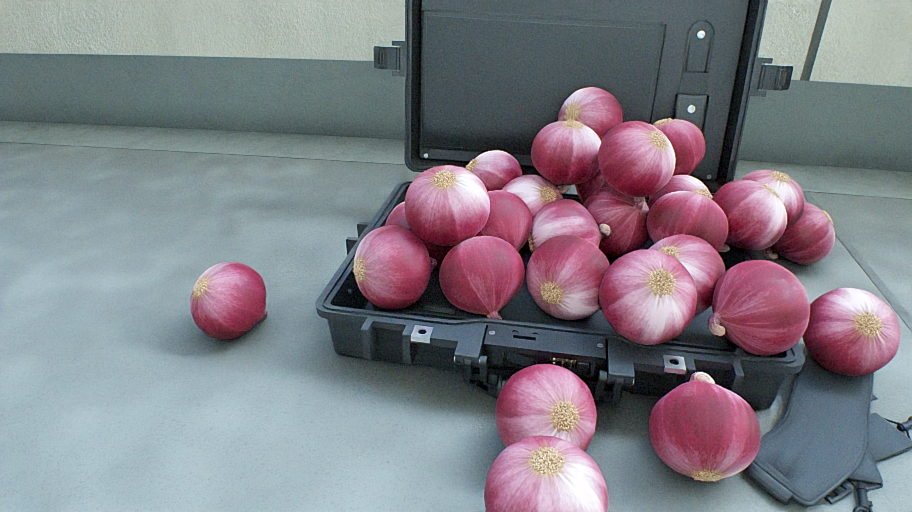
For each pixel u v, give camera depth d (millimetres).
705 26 568
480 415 422
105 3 882
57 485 367
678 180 538
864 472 368
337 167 823
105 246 632
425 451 394
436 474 378
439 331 422
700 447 338
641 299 380
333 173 805
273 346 488
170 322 516
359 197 738
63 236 652
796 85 783
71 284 568
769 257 606
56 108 991
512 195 487
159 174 804
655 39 575
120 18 891
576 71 599
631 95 598
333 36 854
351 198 735
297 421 416
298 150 880
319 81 892
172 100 948
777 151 832
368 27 839
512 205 476
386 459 388
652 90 592
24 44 939
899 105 773
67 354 477
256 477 375
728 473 346
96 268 593
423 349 450
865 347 407
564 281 420
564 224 471
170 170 817
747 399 416
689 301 383
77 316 523
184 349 484
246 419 418
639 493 364
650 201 550
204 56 901
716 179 625
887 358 410
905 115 778
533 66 605
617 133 479
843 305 419
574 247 425
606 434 406
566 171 518
